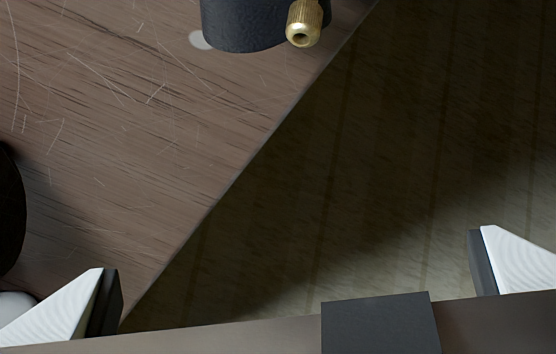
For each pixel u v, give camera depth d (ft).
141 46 1.301
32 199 1.557
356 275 2.449
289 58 1.277
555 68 2.932
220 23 1.097
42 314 0.560
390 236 2.524
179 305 2.264
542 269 0.538
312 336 0.405
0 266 1.444
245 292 2.331
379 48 2.735
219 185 1.467
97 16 1.278
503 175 2.719
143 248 1.600
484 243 0.588
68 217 1.575
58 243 1.626
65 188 1.526
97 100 1.383
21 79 1.378
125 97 1.371
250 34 1.102
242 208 2.410
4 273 1.451
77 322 0.545
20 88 1.390
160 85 1.345
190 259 2.315
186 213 1.523
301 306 2.367
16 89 1.393
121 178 1.490
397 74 2.723
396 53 2.749
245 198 2.423
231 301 2.311
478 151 2.720
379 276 2.470
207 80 1.325
